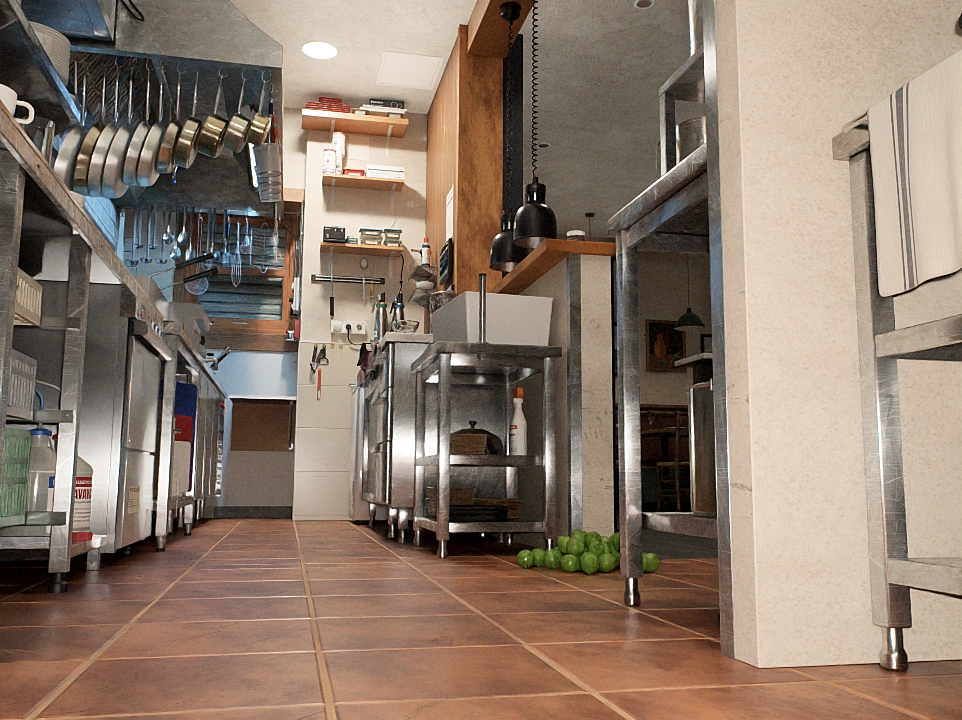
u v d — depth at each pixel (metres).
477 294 3.231
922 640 1.325
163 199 5.896
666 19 4.963
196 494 4.282
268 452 6.107
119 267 2.415
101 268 2.490
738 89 1.381
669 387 9.351
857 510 1.329
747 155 1.367
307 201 5.995
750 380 1.318
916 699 1.090
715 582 2.346
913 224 1.117
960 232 1.035
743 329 1.339
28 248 2.278
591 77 5.683
